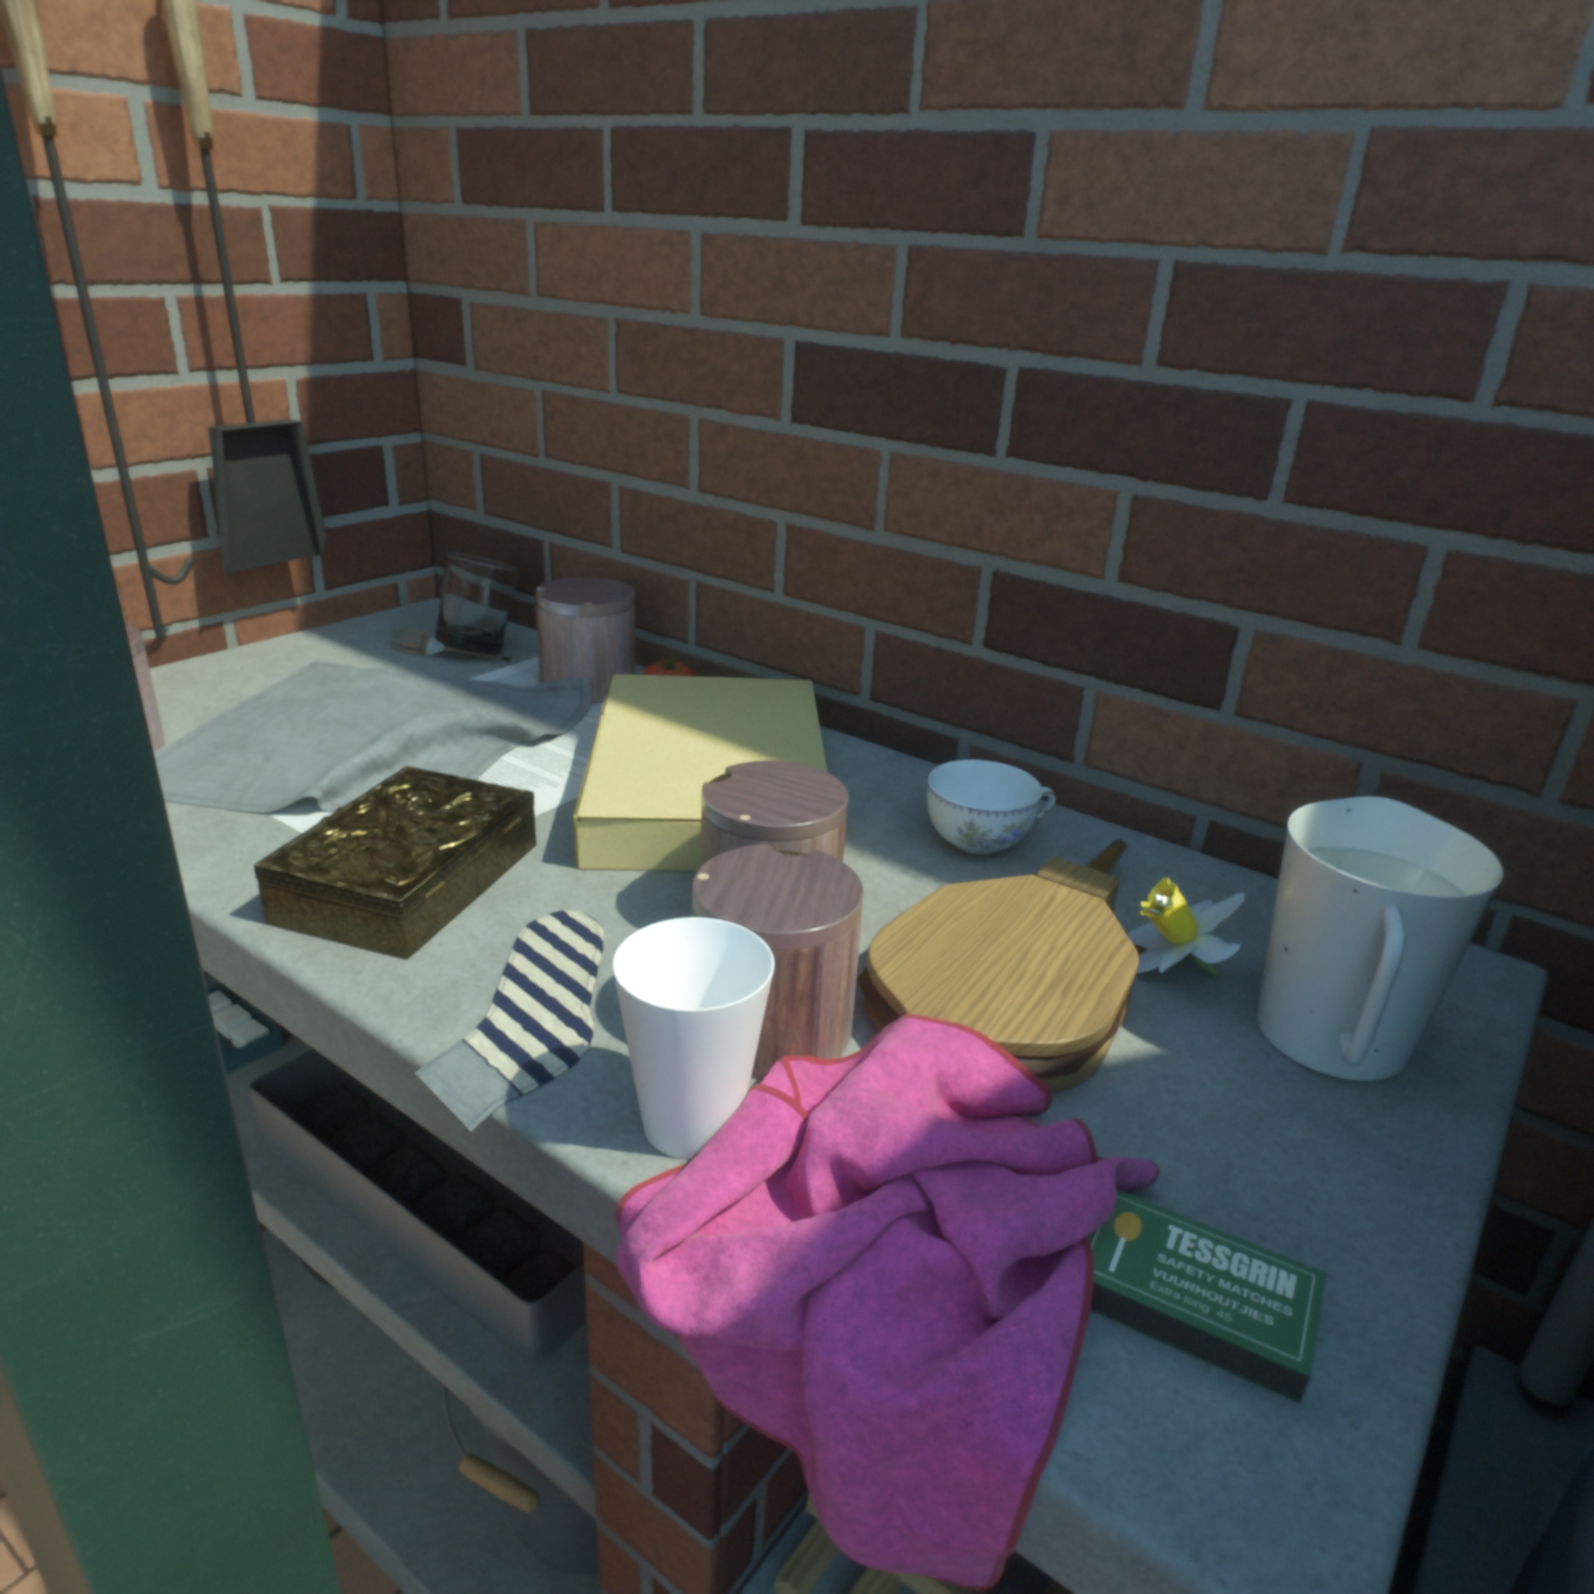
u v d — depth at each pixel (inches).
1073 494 37.41
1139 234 33.56
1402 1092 28.06
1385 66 28.79
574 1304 38.07
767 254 41.26
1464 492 30.84
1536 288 28.47
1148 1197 24.55
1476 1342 38.92
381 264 51.76
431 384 54.63
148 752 11.76
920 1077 25.08
